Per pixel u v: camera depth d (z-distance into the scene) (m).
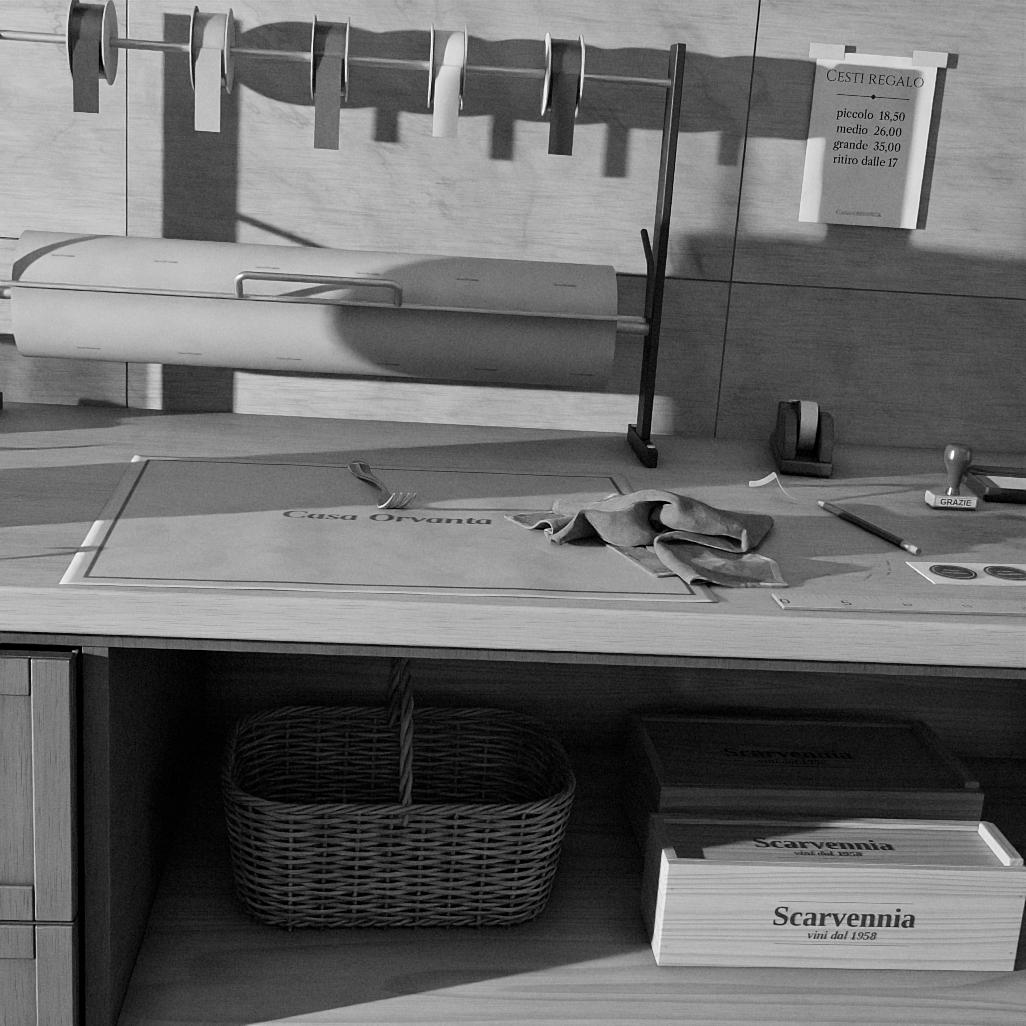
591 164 1.699
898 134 1.712
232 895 1.460
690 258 1.736
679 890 1.371
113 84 1.637
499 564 1.220
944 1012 1.347
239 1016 1.269
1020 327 1.790
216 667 1.805
